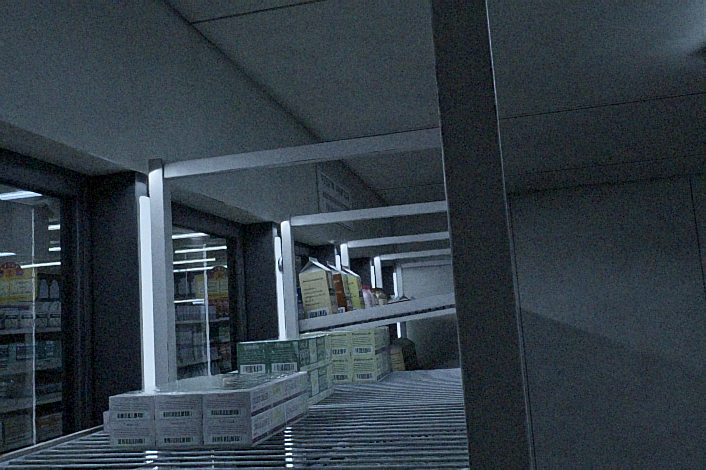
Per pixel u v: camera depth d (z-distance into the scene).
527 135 2.802
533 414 4.049
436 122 2.514
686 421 3.849
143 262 1.233
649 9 1.646
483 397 0.313
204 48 1.622
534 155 3.192
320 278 2.146
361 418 0.956
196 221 1.719
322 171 2.651
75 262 1.216
